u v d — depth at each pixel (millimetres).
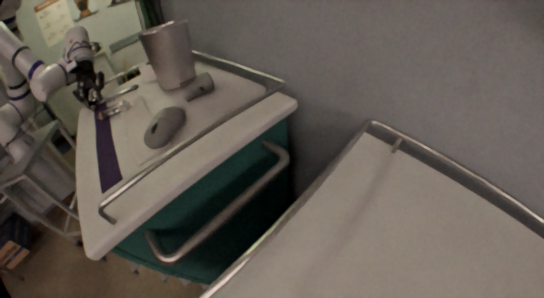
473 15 148
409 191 243
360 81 336
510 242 152
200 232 262
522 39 112
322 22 313
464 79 203
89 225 187
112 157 289
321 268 179
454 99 230
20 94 376
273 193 590
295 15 339
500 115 182
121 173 264
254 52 484
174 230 311
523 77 133
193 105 407
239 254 619
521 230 158
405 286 153
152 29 411
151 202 231
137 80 556
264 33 421
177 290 794
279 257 189
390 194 242
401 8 213
